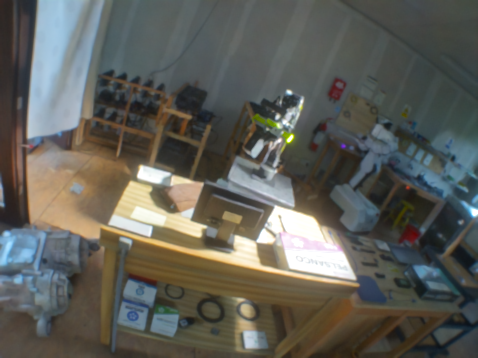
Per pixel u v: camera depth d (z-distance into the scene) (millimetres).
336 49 3097
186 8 2778
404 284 1195
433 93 3396
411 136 3733
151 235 870
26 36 943
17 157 1188
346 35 3007
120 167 2533
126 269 851
